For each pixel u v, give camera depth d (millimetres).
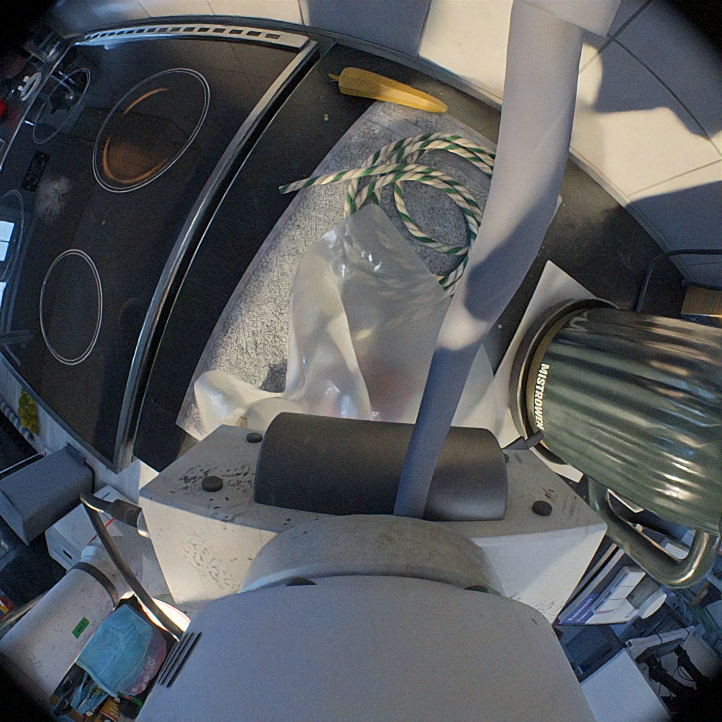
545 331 275
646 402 140
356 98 260
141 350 285
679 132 129
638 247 281
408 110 259
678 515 111
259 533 62
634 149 190
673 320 153
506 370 299
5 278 268
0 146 222
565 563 62
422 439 56
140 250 270
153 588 358
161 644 685
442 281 272
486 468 73
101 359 288
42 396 296
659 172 189
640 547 165
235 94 244
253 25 238
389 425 87
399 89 233
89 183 254
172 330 298
